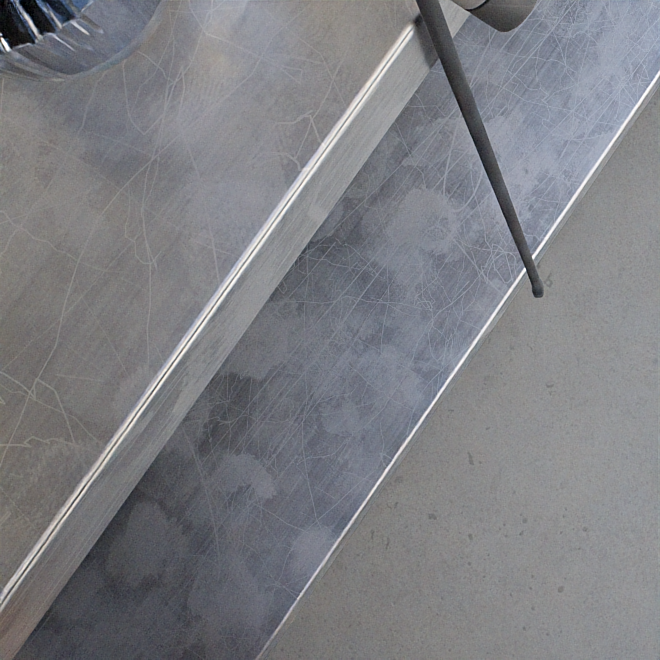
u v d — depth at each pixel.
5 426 0.408
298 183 0.418
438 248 1.084
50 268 0.414
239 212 0.416
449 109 1.098
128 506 1.058
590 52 1.105
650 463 1.264
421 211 1.088
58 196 0.417
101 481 0.417
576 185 1.091
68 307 0.412
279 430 1.066
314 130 0.420
